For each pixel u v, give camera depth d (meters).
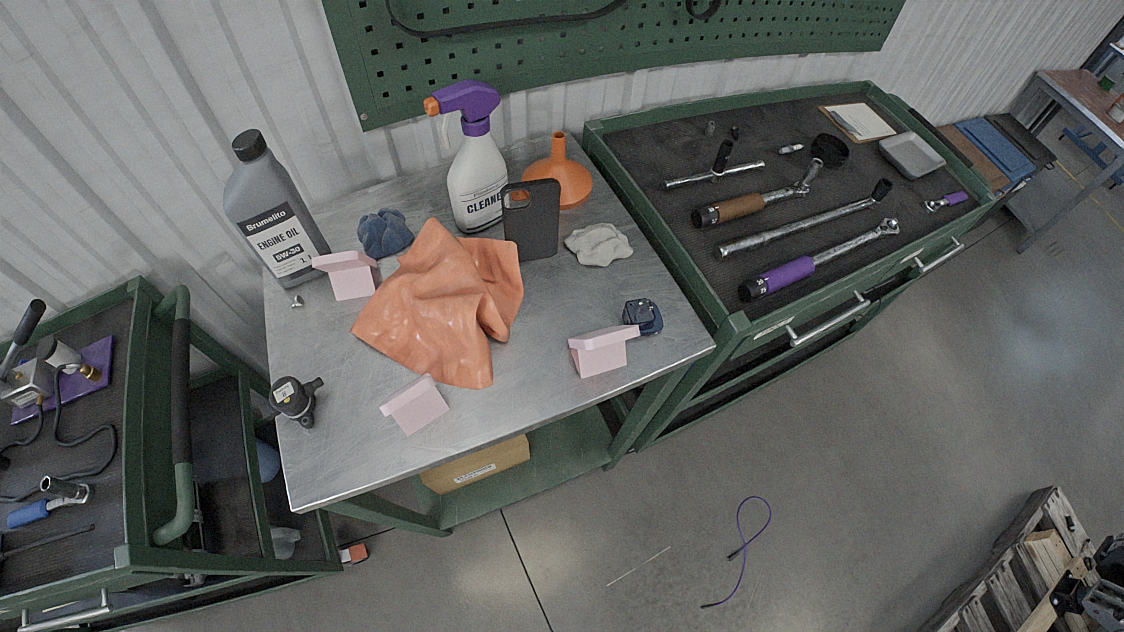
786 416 1.469
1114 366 1.584
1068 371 1.567
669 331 0.608
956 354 1.611
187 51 0.454
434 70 0.630
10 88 0.340
